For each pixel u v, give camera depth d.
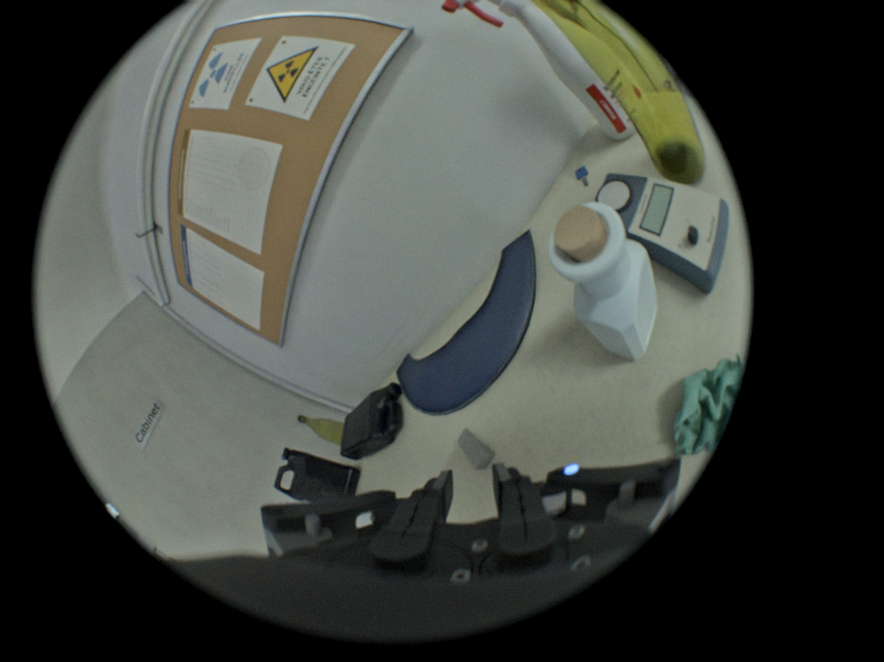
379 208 0.291
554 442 0.103
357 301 0.397
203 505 0.174
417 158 0.244
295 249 0.330
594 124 0.135
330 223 0.311
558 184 0.215
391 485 0.250
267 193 0.272
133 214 0.288
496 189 0.253
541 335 0.177
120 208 0.263
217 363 0.582
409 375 0.415
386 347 0.468
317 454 0.540
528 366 0.175
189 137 0.190
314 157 0.240
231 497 0.260
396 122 0.215
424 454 0.240
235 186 0.262
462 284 0.353
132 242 0.358
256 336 0.515
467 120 0.202
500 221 0.280
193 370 0.496
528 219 0.270
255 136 0.214
